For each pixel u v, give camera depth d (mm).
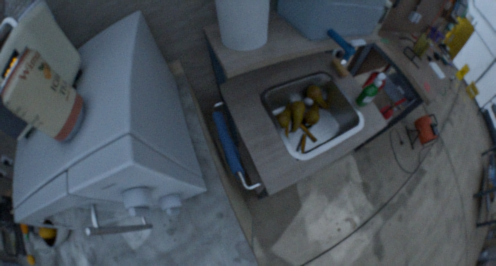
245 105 567
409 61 620
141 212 160
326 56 672
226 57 336
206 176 374
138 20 227
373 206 1102
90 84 158
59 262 209
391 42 685
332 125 658
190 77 557
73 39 216
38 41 62
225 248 306
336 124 660
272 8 429
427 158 1215
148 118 181
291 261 985
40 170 106
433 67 631
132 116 140
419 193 1073
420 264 717
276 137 516
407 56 628
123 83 150
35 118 68
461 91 1745
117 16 254
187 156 301
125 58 170
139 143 140
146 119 174
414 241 869
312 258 981
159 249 299
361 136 507
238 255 299
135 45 193
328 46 359
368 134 509
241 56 336
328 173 1254
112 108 137
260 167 480
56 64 104
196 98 639
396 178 1177
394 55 628
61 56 112
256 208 1170
